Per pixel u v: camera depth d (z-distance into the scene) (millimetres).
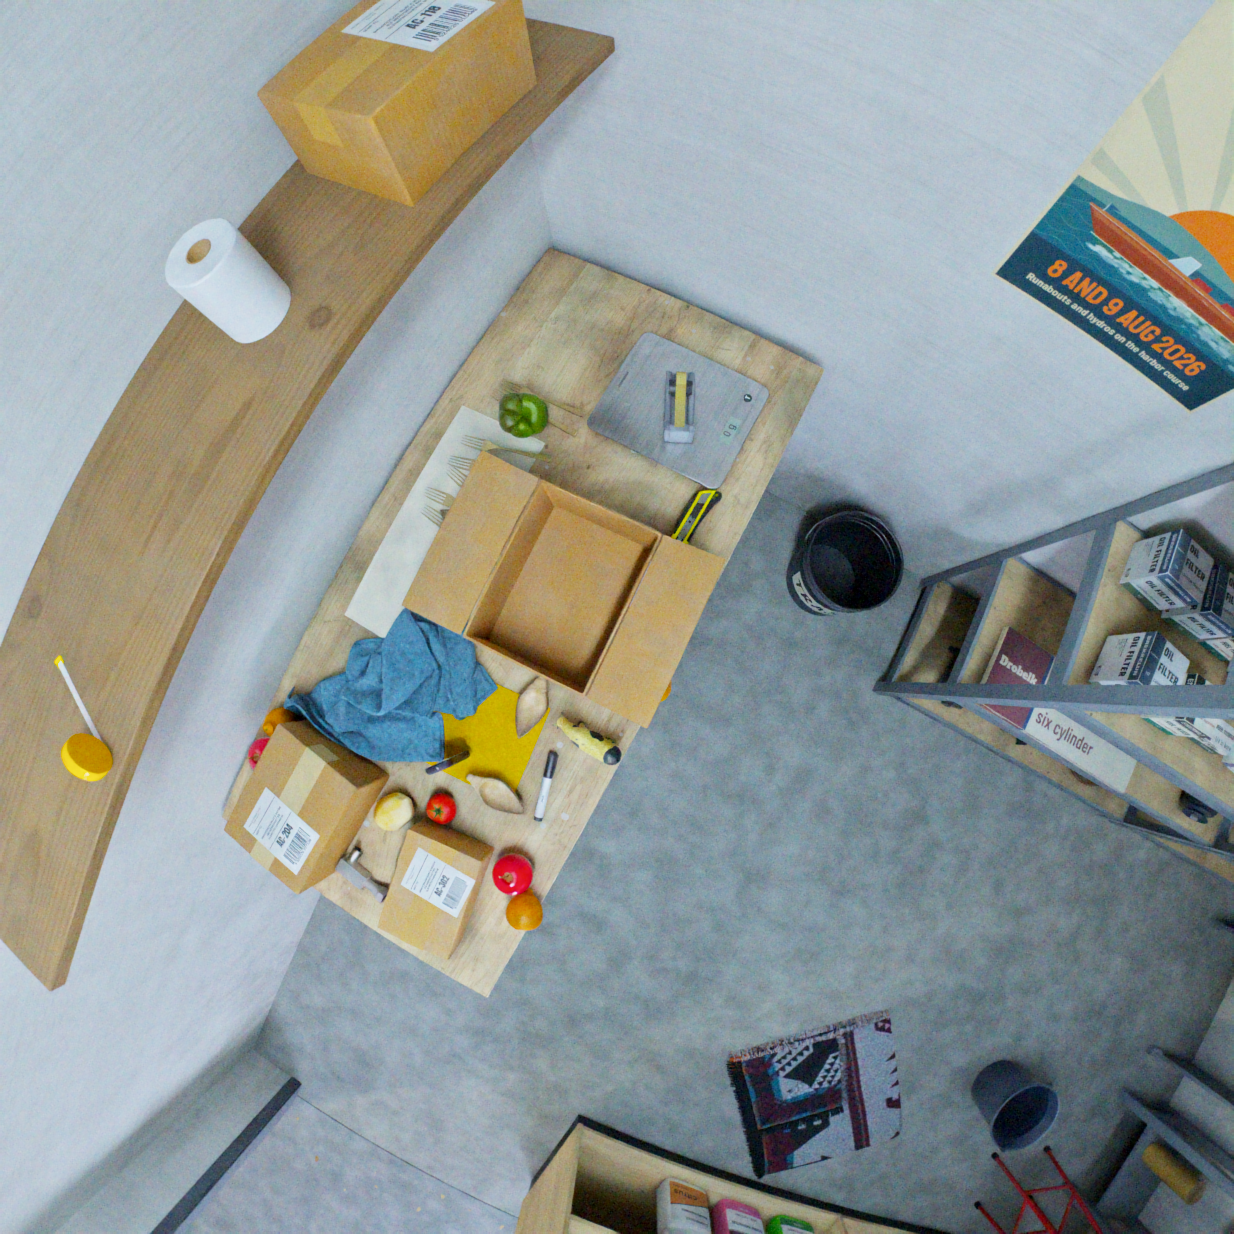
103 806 427
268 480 485
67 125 295
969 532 1482
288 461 817
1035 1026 1730
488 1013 1771
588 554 1084
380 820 971
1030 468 1079
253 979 1510
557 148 899
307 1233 1600
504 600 1058
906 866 1836
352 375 857
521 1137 1696
